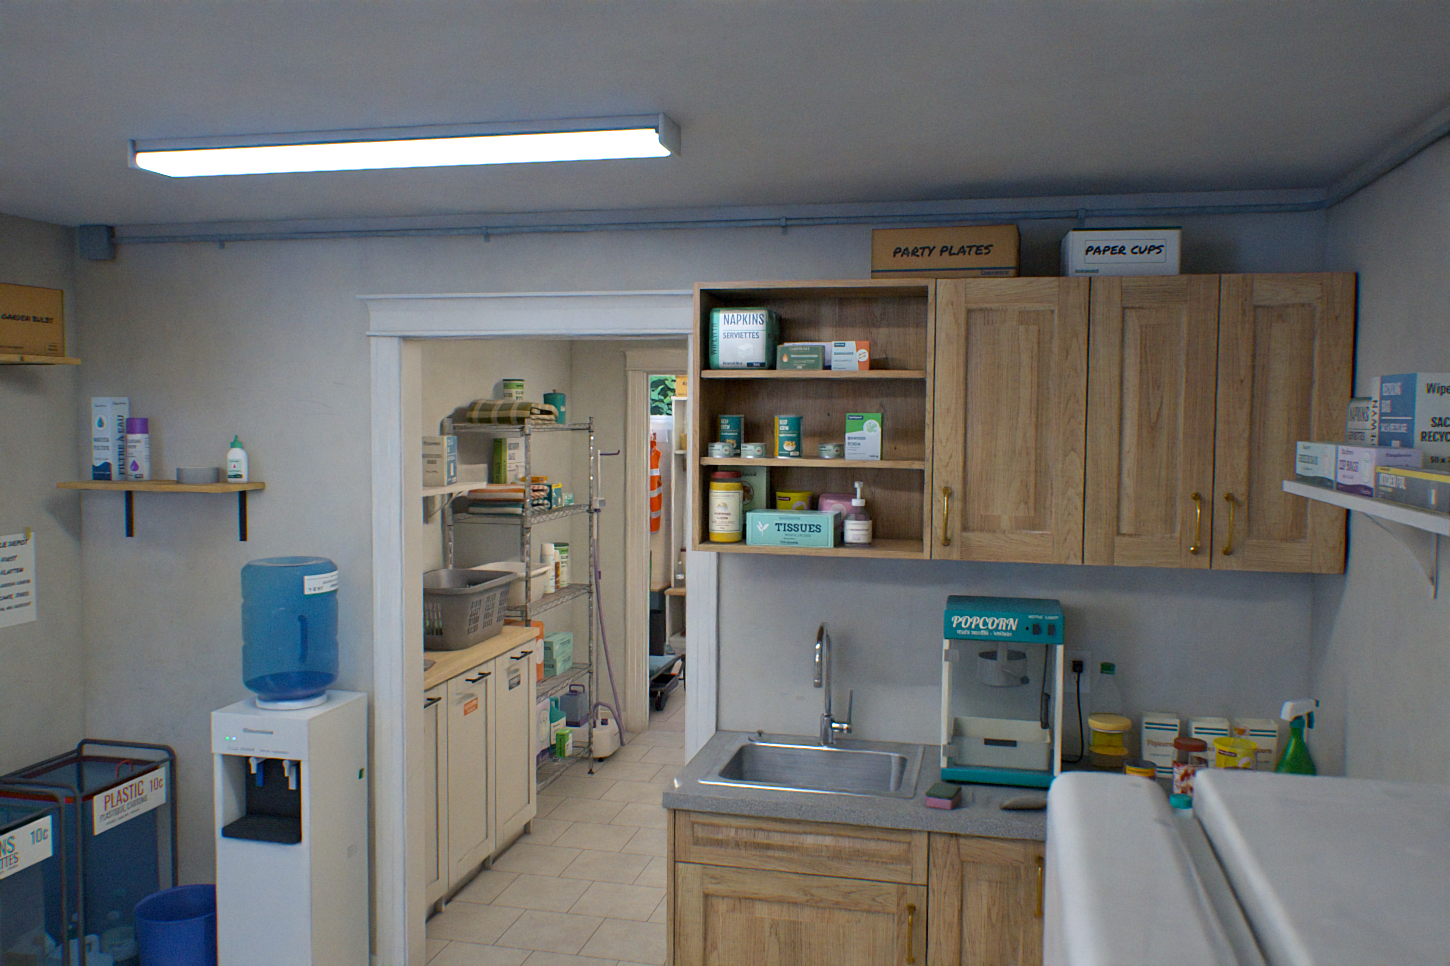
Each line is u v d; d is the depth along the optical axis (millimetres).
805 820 2836
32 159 2777
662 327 3386
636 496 6637
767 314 3050
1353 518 2713
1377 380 2101
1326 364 2722
